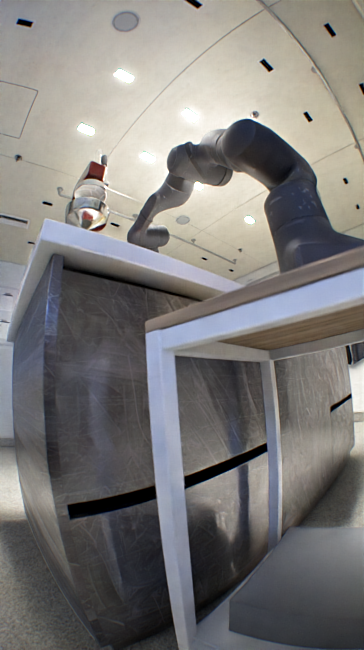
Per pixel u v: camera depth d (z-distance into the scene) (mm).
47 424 287
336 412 1056
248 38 686
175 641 219
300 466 696
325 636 93
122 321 410
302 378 827
